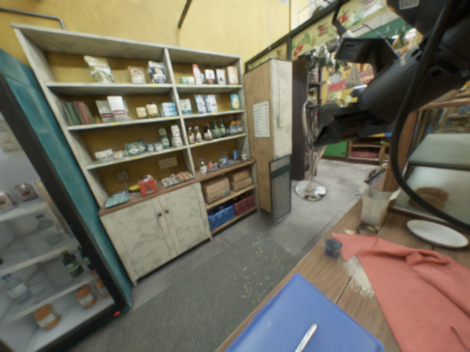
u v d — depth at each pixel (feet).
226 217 6.164
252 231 5.946
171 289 4.219
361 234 1.741
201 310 3.634
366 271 1.376
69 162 3.173
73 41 3.200
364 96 0.579
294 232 5.602
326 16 3.809
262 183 6.334
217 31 5.503
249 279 4.173
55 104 3.096
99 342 3.333
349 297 1.216
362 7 3.259
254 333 0.906
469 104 1.362
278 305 1.022
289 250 4.894
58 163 2.756
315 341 0.839
